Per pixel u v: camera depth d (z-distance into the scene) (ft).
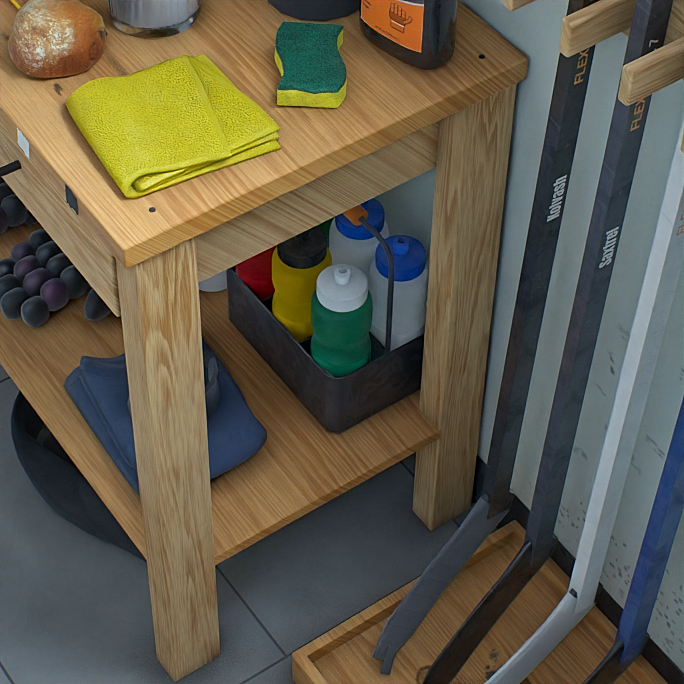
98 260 6.069
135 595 7.861
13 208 8.260
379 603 7.602
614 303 6.545
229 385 7.534
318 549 8.029
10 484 8.279
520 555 7.111
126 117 5.999
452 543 7.304
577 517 7.445
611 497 6.558
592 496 6.593
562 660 7.500
